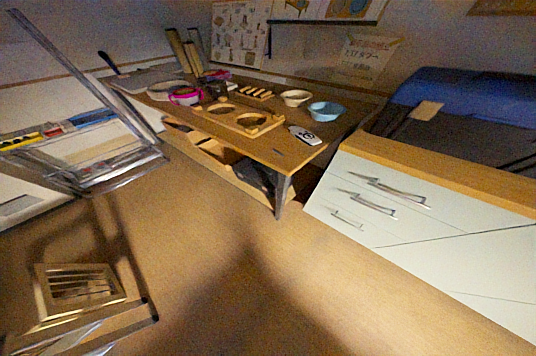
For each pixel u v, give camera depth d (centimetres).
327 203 82.9
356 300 82.9
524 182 36.1
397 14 52.9
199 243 105.6
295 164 49.1
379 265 93.4
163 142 183.1
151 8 118.0
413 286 86.1
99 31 108.8
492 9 41.8
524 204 32.4
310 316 79.3
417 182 43.8
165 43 135.7
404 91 37.7
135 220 118.7
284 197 75.8
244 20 79.6
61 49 103.3
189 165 157.9
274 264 95.6
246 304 83.3
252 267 94.9
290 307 81.9
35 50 95.9
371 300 82.7
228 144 58.8
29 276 95.6
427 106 36.8
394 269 91.8
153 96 84.7
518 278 46.8
